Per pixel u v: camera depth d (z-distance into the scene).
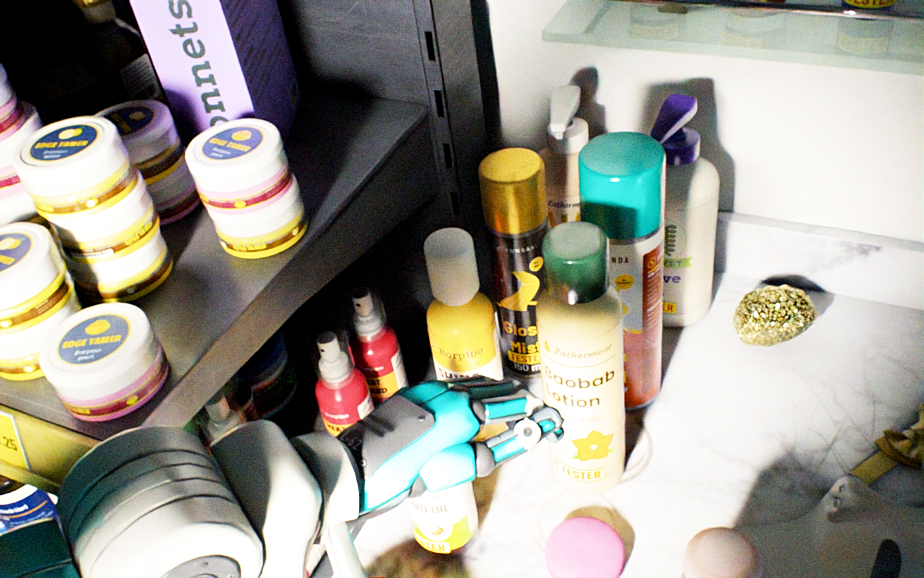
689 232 0.720
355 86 0.763
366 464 0.362
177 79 0.637
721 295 0.813
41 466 0.529
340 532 0.347
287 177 0.596
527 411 0.400
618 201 0.593
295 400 0.924
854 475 0.651
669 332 0.786
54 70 0.877
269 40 0.696
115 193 0.543
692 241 0.726
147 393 0.516
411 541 0.661
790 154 0.747
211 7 0.601
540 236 0.676
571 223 0.560
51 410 0.525
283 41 0.732
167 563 0.296
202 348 0.548
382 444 0.366
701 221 0.716
